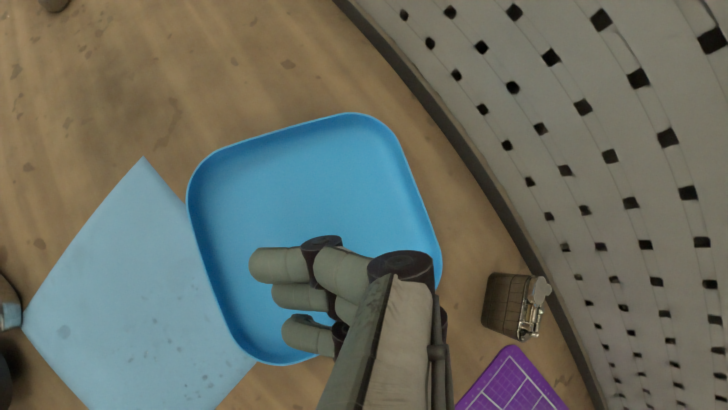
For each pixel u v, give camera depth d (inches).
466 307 9.10
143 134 6.99
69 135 6.11
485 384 8.77
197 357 6.53
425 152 9.57
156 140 7.11
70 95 6.21
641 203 4.77
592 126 5.04
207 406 6.30
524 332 6.97
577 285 8.23
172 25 7.67
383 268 2.13
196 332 6.67
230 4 8.43
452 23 6.49
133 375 5.77
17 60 5.43
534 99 6.01
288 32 8.90
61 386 4.81
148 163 6.95
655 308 5.44
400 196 8.87
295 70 8.74
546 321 10.08
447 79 8.18
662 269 4.85
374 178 8.79
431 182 9.44
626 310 7.41
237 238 7.38
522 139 7.17
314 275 2.87
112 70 6.81
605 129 4.76
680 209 3.90
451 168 9.76
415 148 9.48
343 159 8.61
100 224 6.20
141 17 7.32
